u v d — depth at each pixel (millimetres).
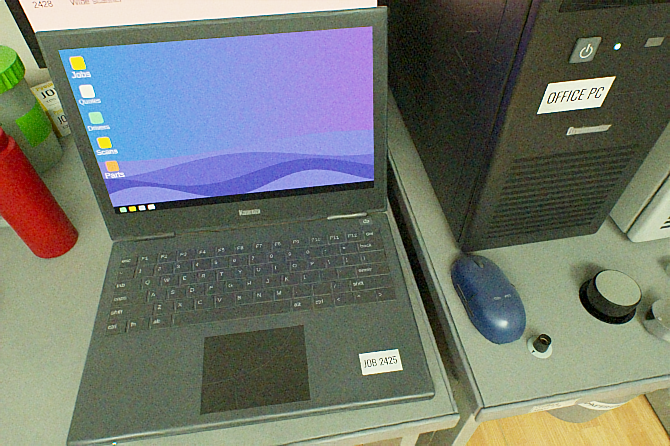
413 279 546
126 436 419
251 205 562
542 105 400
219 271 534
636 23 355
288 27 464
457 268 530
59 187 653
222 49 466
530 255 567
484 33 422
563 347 488
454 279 531
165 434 423
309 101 504
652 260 560
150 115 491
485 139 449
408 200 631
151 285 522
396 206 757
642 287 535
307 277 527
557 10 335
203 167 528
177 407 435
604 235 586
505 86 401
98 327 490
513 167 454
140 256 549
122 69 464
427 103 605
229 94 490
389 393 441
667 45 375
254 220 573
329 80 495
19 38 797
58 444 431
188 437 433
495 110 422
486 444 1127
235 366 460
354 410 448
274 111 505
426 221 604
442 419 442
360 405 436
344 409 436
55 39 444
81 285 545
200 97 488
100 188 527
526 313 515
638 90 406
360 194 573
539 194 493
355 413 446
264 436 433
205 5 548
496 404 451
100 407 436
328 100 506
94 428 423
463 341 494
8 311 523
